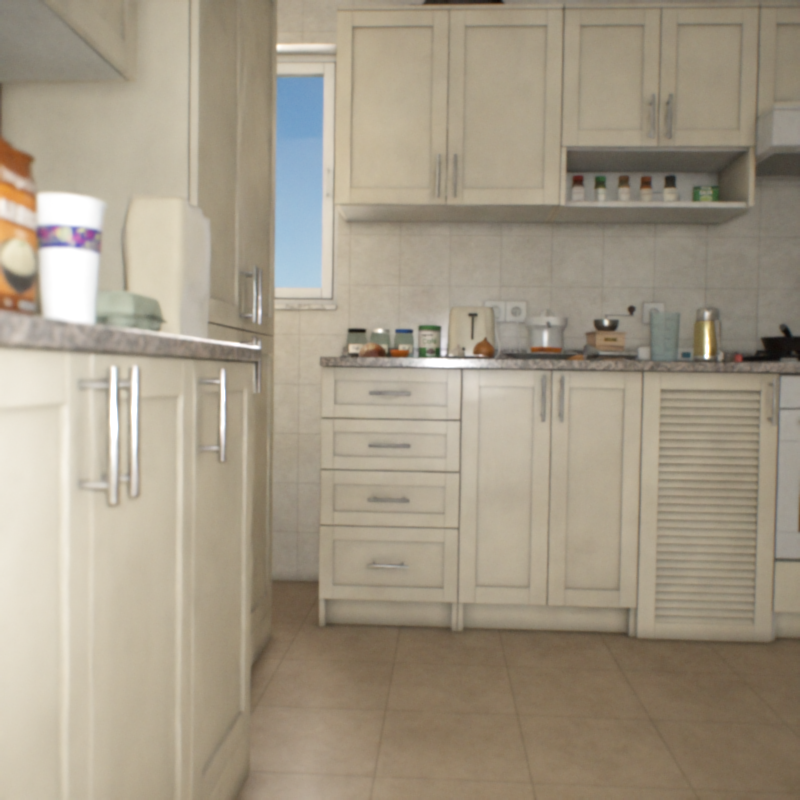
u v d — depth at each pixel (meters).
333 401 2.597
